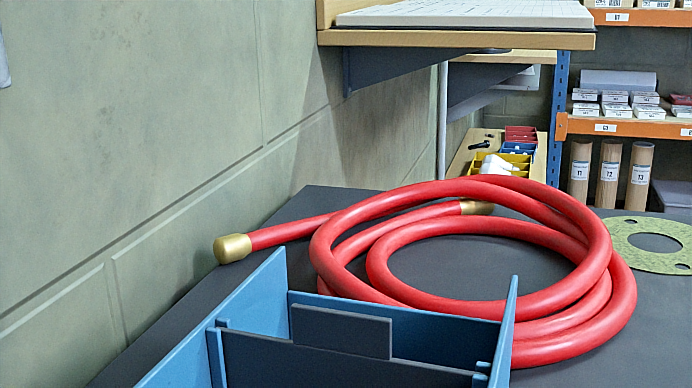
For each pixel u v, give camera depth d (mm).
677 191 2677
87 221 381
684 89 2658
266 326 312
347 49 839
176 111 466
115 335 416
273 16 618
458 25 704
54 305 358
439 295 444
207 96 508
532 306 392
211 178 526
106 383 356
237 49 551
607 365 361
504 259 496
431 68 1507
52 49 341
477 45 688
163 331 407
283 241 521
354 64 847
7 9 309
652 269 469
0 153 313
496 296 441
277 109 646
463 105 1787
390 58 830
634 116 2349
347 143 892
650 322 403
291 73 674
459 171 1894
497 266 485
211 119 517
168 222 468
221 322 261
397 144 1209
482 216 537
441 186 558
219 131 532
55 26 341
